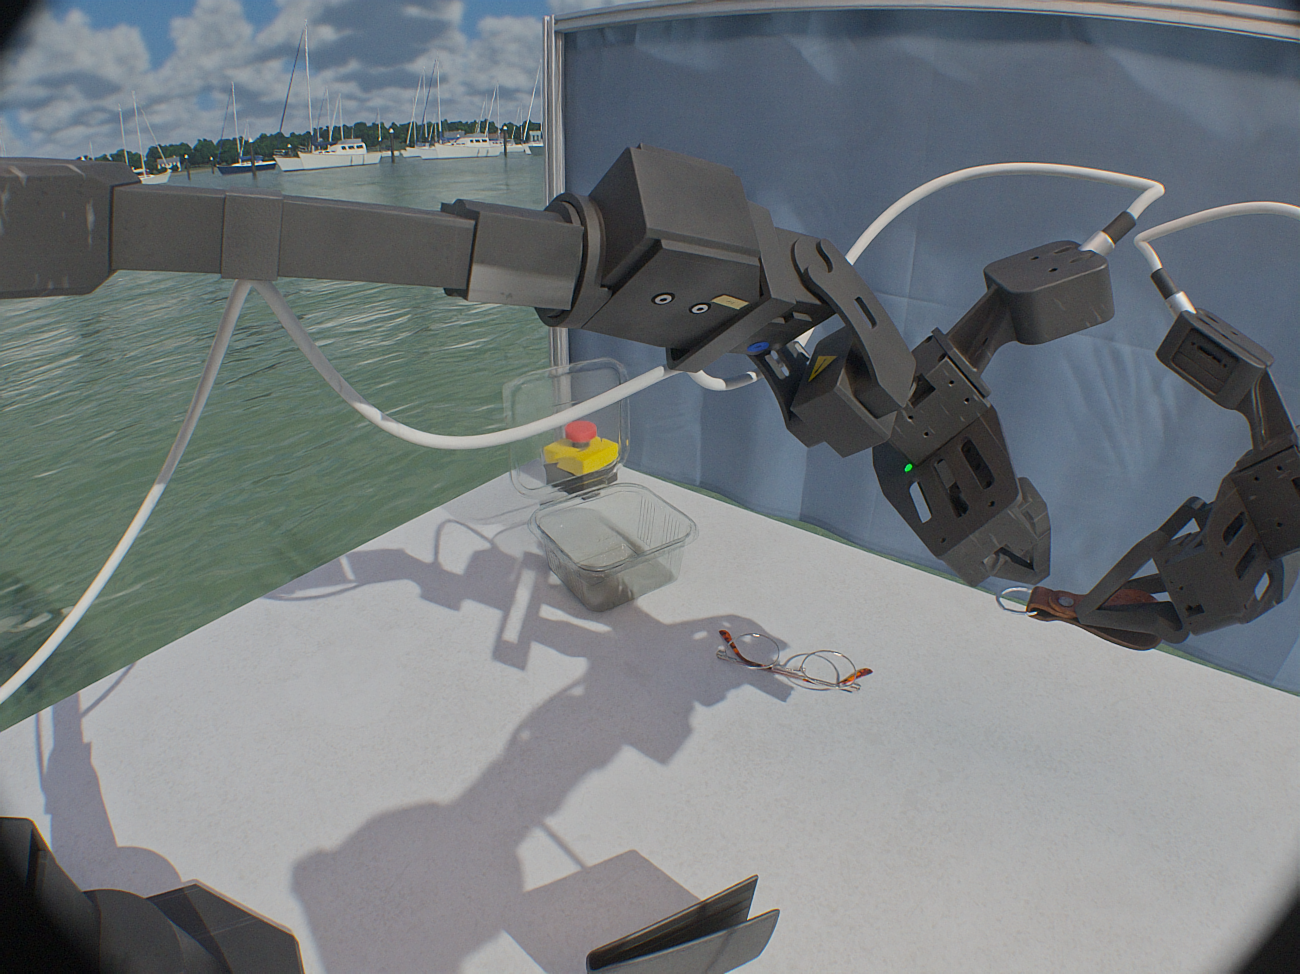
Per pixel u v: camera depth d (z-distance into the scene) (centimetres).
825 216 64.8
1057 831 40.3
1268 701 49.1
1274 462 24.1
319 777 43.8
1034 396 57.9
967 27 50.2
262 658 54.4
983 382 27.8
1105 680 53.9
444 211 21.1
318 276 16.5
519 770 46.3
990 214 55.2
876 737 49.6
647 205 18.9
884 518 72.0
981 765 46.4
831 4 53.5
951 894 36.8
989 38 49.5
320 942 32.5
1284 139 38.9
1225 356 24.8
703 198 20.4
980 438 27.6
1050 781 44.4
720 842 41.3
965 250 57.8
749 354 29.0
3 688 21.6
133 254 13.7
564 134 78.1
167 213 13.8
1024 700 52.4
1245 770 42.6
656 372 27.7
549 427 28.6
